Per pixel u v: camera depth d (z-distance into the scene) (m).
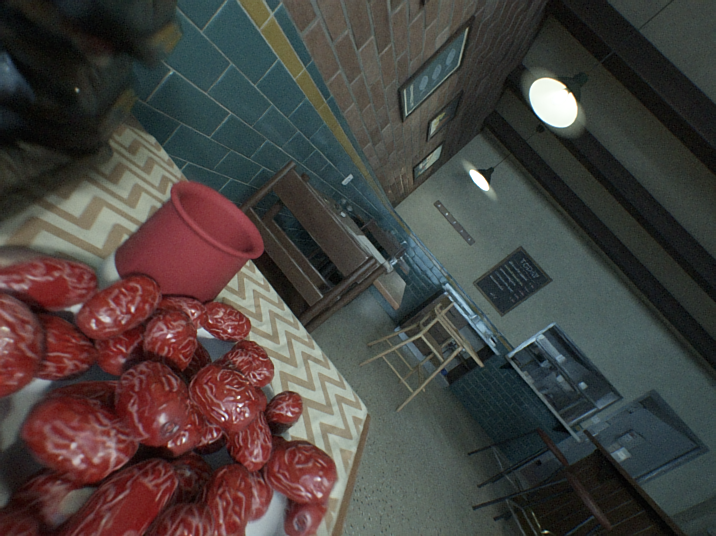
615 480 2.433
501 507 2.593
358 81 1.089
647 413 4.247
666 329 3.495
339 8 0.767
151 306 0.180
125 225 0.289
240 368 0.196
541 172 3.144
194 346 0.181
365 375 2.230
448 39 1.277
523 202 3.747
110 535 0.104
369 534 1.215
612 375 3.649
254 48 0.696
